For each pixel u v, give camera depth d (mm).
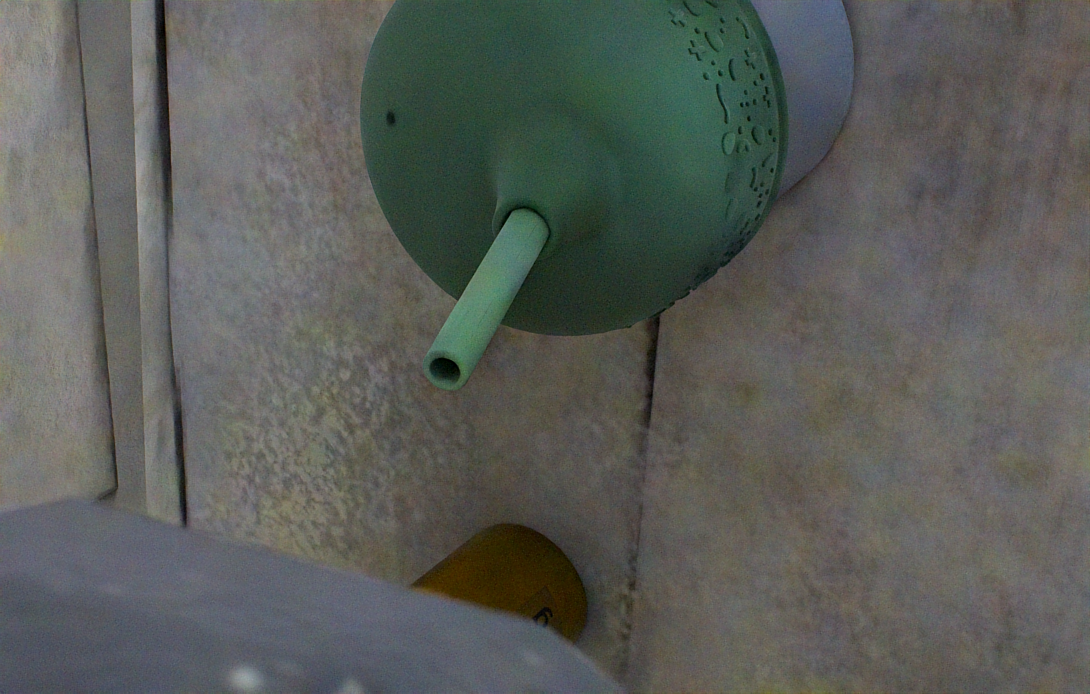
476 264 376
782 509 471
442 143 368
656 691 518
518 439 513
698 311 464
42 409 551
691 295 463
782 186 404
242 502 586
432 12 364
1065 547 431
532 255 335
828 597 474
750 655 496
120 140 551
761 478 472
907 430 443
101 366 567
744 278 452
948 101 406
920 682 468
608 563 511
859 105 418
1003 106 400
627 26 351
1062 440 421
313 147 514
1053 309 411
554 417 503
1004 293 416
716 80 358
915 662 467
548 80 351
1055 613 439
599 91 349
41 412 551
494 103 358
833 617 476
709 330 464
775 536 476
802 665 487
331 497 562
